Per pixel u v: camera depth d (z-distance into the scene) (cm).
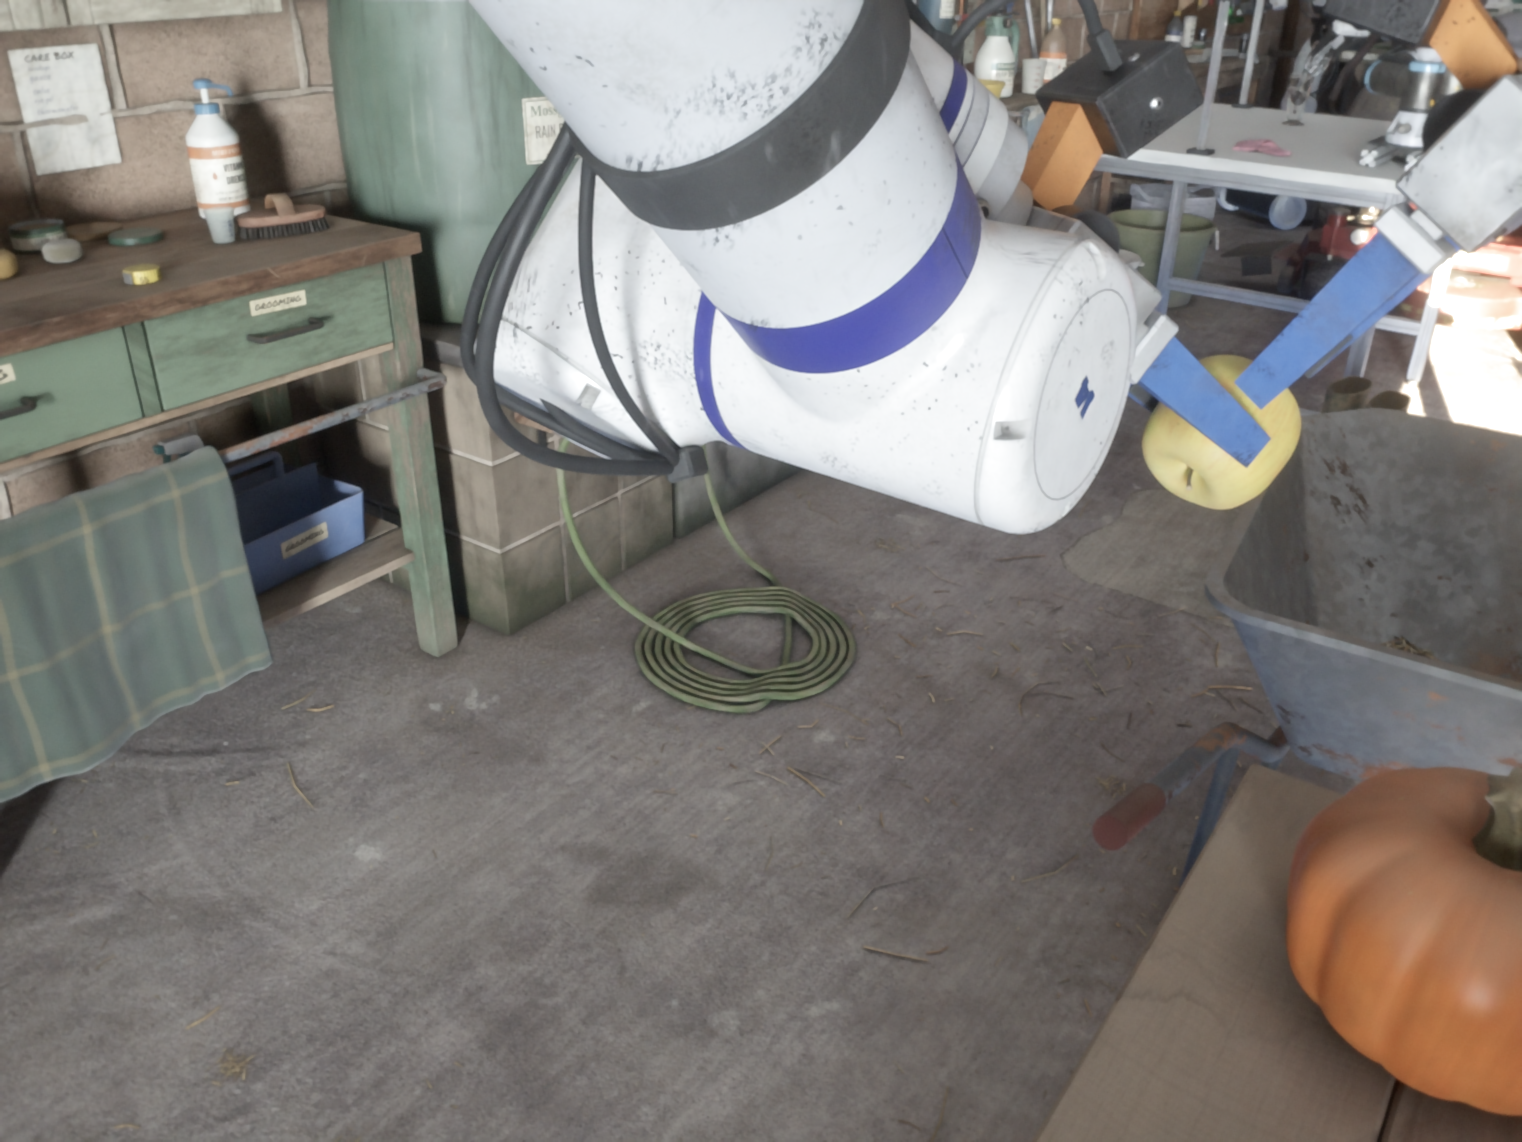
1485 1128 64.4
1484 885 61.6
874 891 190.9
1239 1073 67.9
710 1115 153.8
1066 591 279.2
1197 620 267.9
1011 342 35.1
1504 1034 59.8
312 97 248.6
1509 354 448.7
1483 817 68.3
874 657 252.9
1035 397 35.8
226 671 198.0
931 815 207.6
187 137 217.0
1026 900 189.2
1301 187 303.1
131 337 177.8
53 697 172.7
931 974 175.5
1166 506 321.6
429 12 211.7
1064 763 220.9
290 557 227.8
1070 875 194.4
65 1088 155.1
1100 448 41.4
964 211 34.4
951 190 33.4
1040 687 243.4
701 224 30.1
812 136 28.0
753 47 25.8
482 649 254.1
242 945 178.6
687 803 209.9
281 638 257.1
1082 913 186.7
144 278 181.4
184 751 221.0
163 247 203.8
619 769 218.2
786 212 29.9
